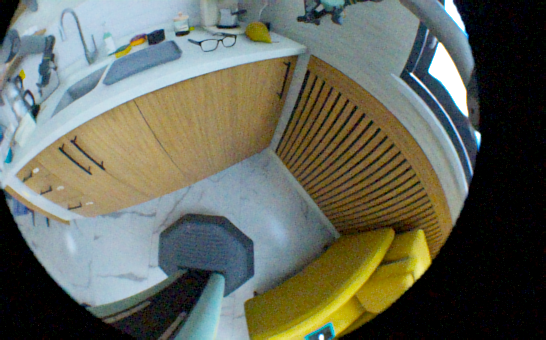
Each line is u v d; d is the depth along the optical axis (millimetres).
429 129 135
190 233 533
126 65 368
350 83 394
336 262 292
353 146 449
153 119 409
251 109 645
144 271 418
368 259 161
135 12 505
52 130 165
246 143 849
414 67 170
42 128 160
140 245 566
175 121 464
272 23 620
